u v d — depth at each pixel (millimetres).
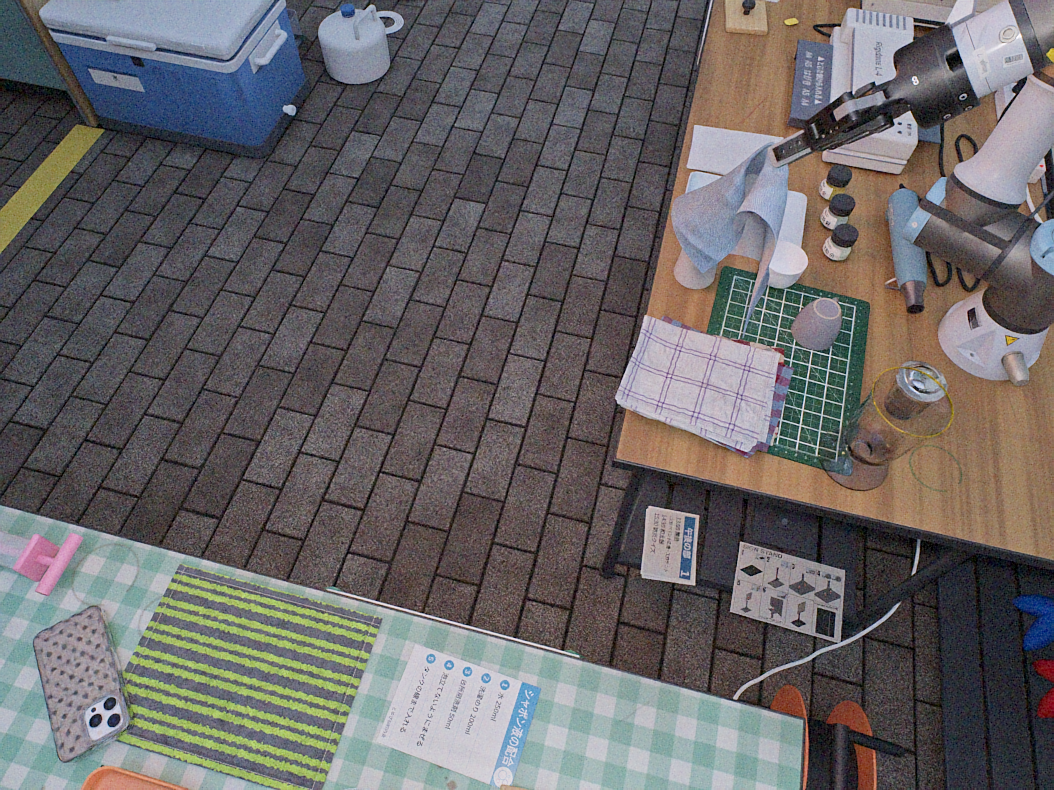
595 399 1817
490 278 2015
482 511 1657
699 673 1481
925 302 1092
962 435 974
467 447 1741
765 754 769
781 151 716
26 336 1889
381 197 2171
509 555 1604
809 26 1456
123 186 2178
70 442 1731
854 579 1464
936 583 1586
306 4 2683
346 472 1702
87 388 1810
